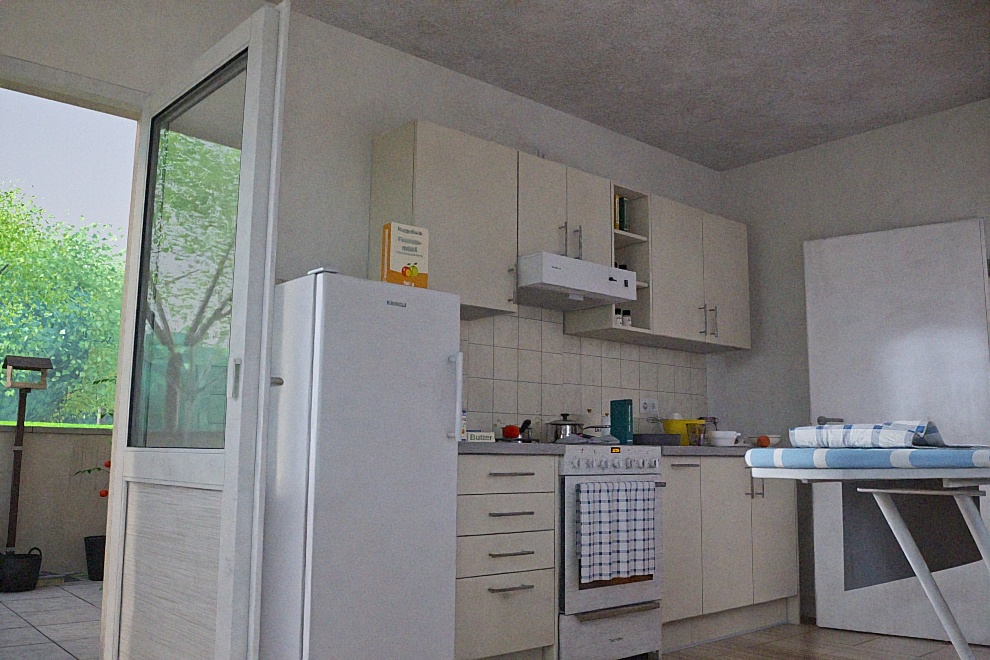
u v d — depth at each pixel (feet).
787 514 14.282
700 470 12.810
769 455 3.152
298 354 8.883
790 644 12.719
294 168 10.946
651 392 15.177
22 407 18.013
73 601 15.430
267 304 7.083
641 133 15.367
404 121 12.197
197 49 10.227
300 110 11.089
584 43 11.994
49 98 9.920
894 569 5.044
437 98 12.647
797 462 3.069
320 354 8.543
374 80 11.922
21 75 8.883
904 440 3.326
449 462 9.445
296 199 10.920
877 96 13.562
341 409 8.617
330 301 8.663
